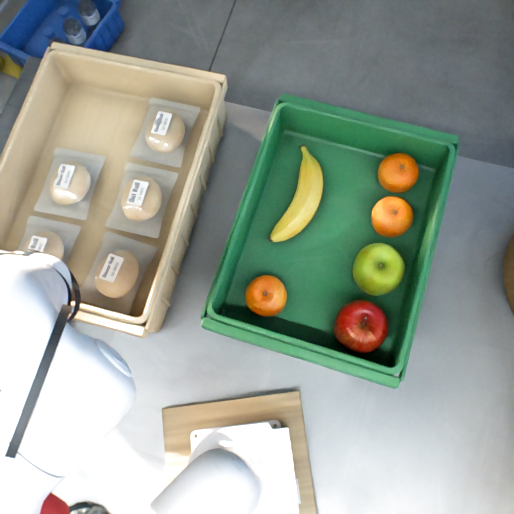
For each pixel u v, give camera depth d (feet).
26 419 1.239
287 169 2.985
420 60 6.436
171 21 6.808
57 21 6.827
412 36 6.539
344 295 2.762
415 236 2.831
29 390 1.240
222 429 2.362
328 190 2.934
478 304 2.752
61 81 3.114
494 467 2.528
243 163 3.058
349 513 2.507
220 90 2.832
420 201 2.886
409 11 6.646
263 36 6.663
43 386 1.253
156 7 6.884
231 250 2.606
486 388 2.632
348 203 2.906
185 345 2.778
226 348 2.761
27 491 1.264
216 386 2.709
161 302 2.653
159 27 6.792
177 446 2.587
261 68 6.531
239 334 2.491
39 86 2.917
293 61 6.534
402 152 2.888
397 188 2.810
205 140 2.756
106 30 6.454
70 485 2.613
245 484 1.699
